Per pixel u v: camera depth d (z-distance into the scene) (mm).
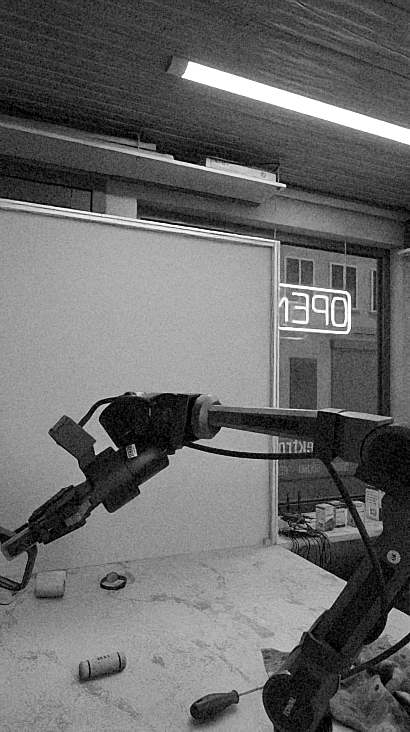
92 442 623
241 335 1498
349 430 503
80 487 658
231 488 1467
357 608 505
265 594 1133
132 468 644
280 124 1999
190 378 1427
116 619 1001
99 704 733
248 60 1605
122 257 1359
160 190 2292
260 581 1209
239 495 1476
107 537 1316
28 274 1260
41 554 1249
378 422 490
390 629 977
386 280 2977
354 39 1502
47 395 1268
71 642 908
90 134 1950
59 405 1279
